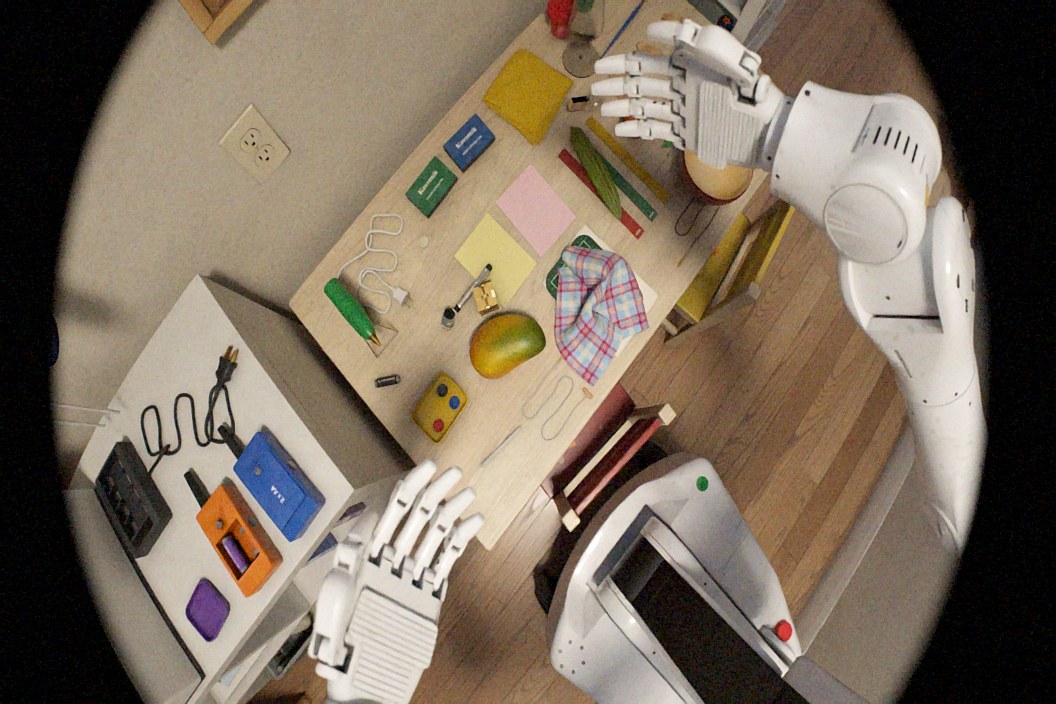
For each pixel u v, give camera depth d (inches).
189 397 22.62
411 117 34.24
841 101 10.90
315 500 21.05
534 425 31.80
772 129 11.97
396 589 12.21
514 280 33.11
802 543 50.66
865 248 10.86
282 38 20.84
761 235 38.43
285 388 23.78
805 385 53.06
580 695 48.93
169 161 19.62
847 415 52.51
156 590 21.47
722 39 10.88
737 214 33.64
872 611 40.10
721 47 10.92
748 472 51.86
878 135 9.99
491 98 34.61
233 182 24.00
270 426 22.57
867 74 58.81
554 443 31.63
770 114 12.00
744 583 36.19
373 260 33.48
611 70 14.86
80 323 19.60
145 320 24.01
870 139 10.11
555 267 33.11
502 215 33.81
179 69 17.16
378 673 10.88
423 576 13.12
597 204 33.83
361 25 24.51
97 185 16.56
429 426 31.80
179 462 22.37
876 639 37.30
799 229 55.63
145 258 21.62
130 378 22.99
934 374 11.93
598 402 31.95
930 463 14.25
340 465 22.85
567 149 34.43
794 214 55.90
